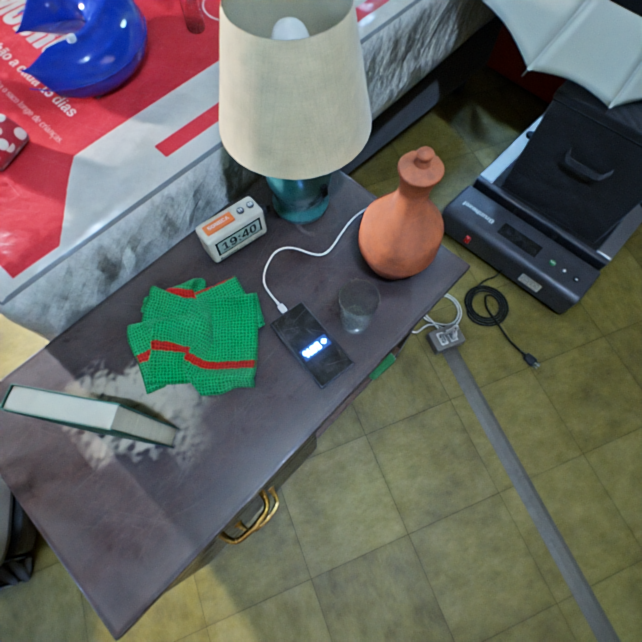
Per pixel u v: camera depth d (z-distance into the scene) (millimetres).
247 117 544
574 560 1109
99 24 729
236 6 540
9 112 787
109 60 739
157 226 758
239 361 700
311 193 726
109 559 591
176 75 822
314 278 766
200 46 859
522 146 1527
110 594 574
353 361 703
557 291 1300
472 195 1426
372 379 1215
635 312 1392
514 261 1343
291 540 1132
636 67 975
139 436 533
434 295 751
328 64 489
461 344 1347
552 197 1352
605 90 1026
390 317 735
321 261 780
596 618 1054
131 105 789
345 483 1188
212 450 648
